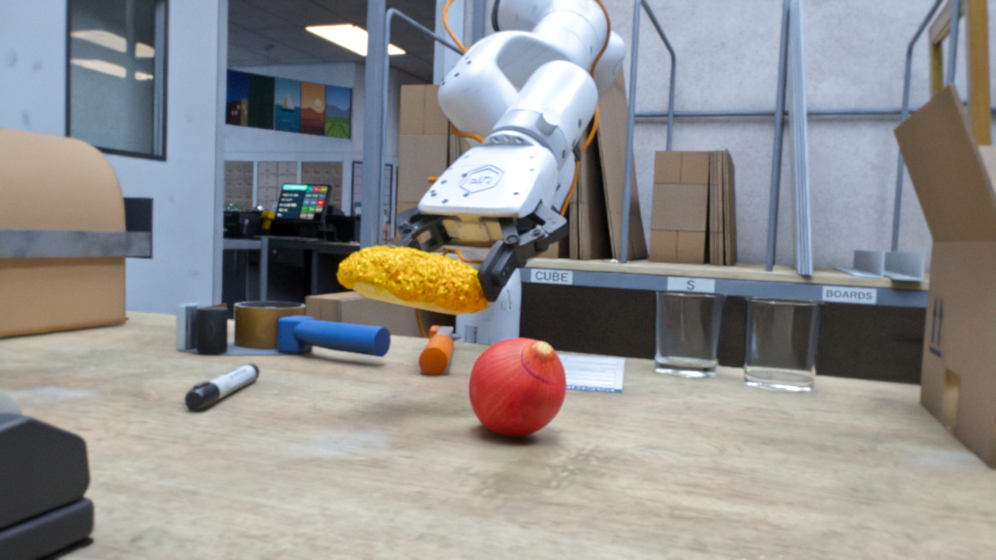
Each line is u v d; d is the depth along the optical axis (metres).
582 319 2.284
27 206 0.929
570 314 2.296
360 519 0.396
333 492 0.435
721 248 1.752
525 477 0.475
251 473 0.462
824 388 0.827
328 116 9.006
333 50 8.612
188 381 0.720
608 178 1.731
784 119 2.028
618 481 0.477
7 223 0.904
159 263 2.487
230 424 0.572
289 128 8.771
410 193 1.834
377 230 1.800
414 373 0.810
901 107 1.972
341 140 9.226
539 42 0.870
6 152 0.926
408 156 1.831
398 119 9.491
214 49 2.674
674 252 1.806
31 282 0.936
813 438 0.607
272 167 9.565
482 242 0.669
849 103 2.013
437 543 0.370
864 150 2.005
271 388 0.705
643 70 2.191
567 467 0.502
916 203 1.970
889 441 0.608
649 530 0.398
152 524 0.378
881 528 0.416
